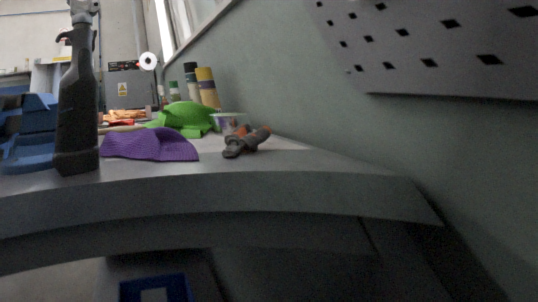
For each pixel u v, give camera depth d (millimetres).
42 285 1596
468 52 270
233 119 587
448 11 277
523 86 250
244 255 906
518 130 268
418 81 306
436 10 284
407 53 310
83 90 448
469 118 290
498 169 284
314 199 328
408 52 310
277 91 569
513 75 253
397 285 317
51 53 3928
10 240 336
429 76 297
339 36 385
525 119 263
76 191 335
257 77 646
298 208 324
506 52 253
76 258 325
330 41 400
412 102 328
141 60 2317
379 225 334
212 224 334
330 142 448
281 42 535
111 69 3179
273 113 596
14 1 4424
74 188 337
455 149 305
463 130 296
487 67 263
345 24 373
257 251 800
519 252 290
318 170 343
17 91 3593
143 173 356
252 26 644
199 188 332
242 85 735
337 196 330
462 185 308
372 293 445
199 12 1594
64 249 329
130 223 336
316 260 548
